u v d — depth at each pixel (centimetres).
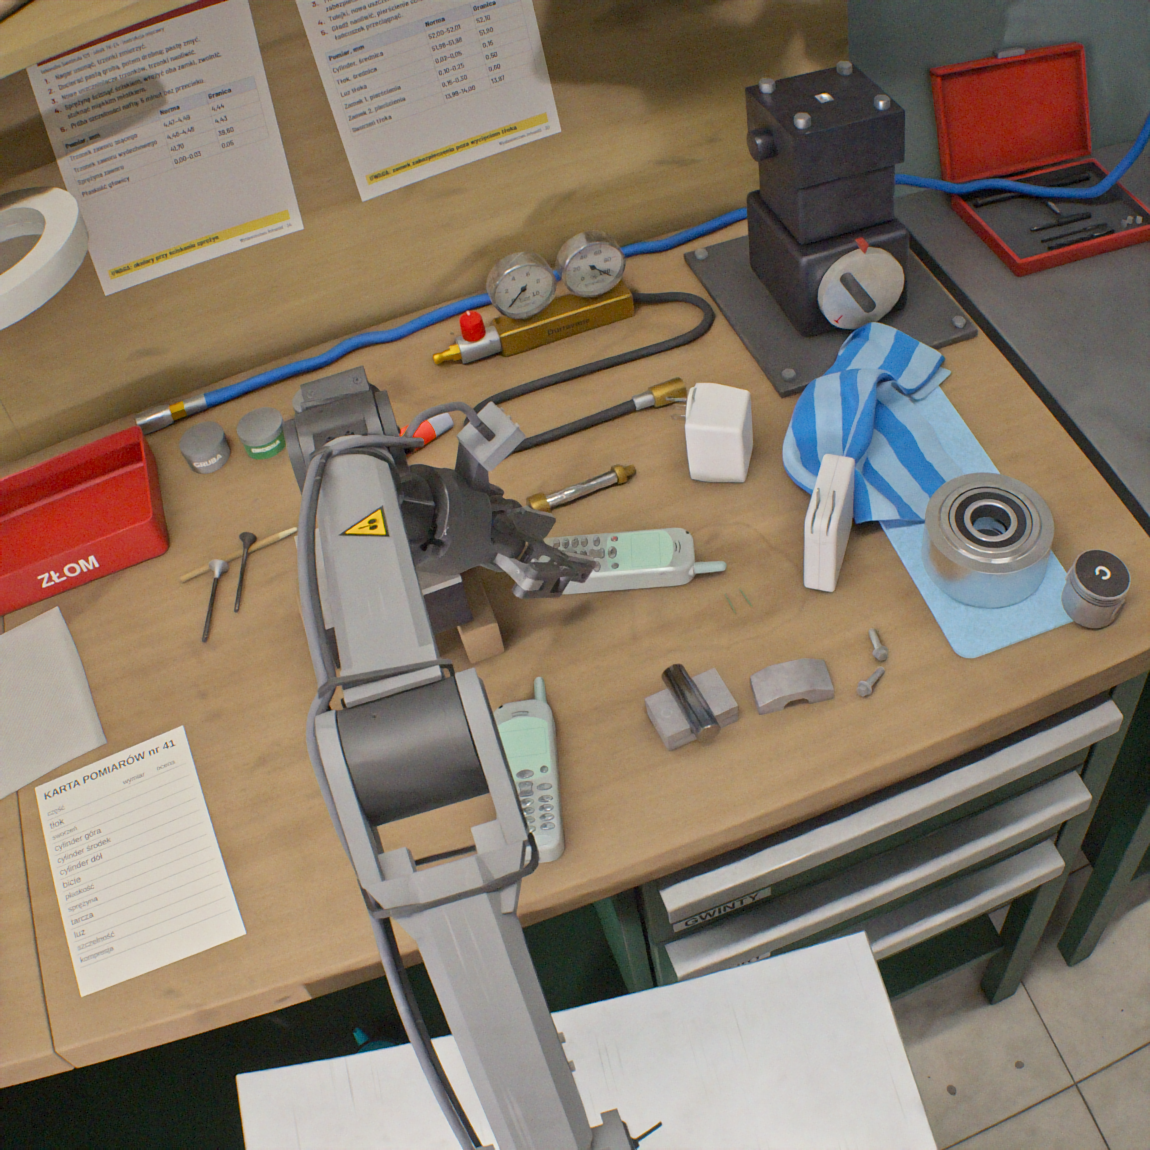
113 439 126.5
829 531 104.6
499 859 60.6
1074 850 139.3
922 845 116.9
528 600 113.3
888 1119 80.9
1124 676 104.6
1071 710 107.7
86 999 93.8
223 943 96.1
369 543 73.1
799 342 128.1
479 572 115.9
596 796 100.8
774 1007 87.1
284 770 105.4
